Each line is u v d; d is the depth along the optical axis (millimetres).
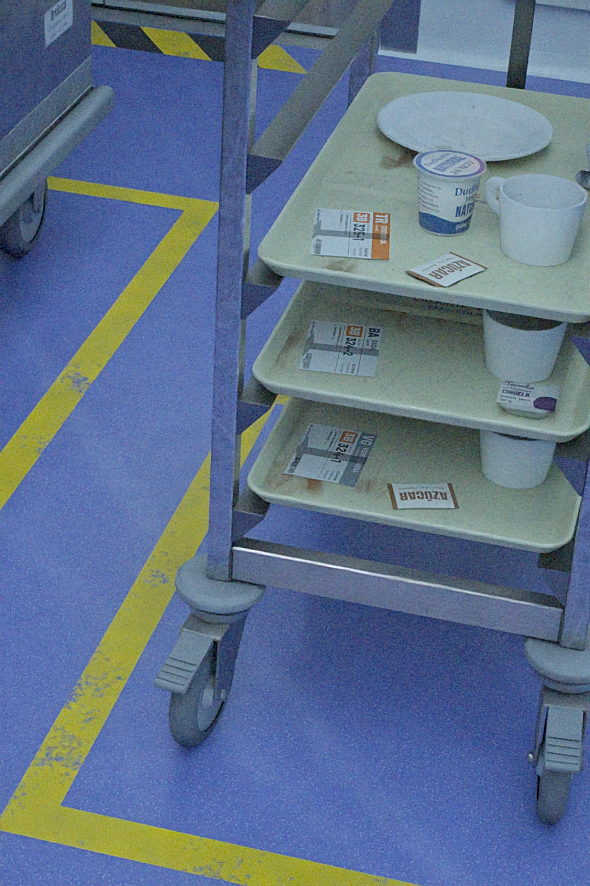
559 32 3665
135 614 2106
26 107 2567
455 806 1863
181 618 2105
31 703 1964
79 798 1844
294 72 3633
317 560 1825
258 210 3068
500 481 1865
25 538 2224
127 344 2651
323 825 1829
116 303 2756
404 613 2136
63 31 2657
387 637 2095
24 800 1836
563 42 3673
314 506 1801
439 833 1828
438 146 1799
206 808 1841
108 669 2019
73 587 2145
